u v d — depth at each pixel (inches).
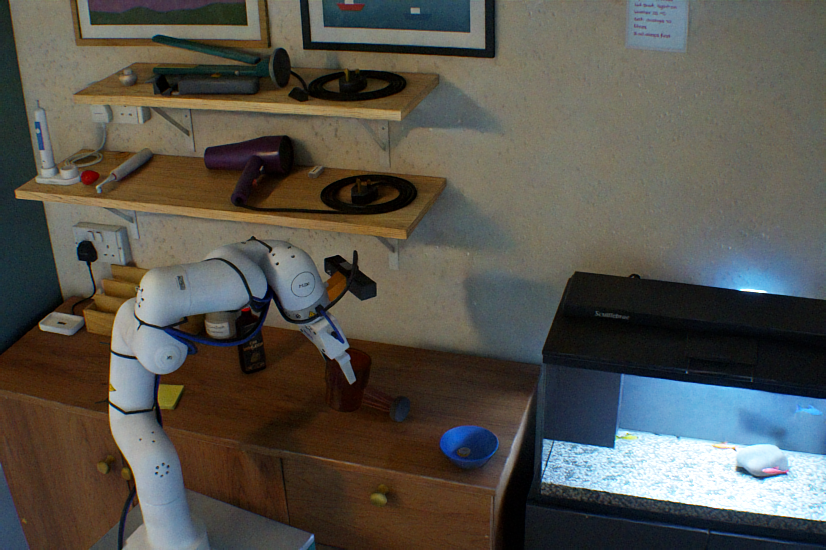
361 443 72.38
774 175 68.32
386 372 80.99
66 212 91.49
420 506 70.40
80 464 81.21
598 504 68.57
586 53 68.98
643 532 67.96
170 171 80.75
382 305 84.42
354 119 77.33
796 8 62.53
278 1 74.77
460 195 77.36
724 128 68.06
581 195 74.05
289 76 72.36
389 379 80.04
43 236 92.58
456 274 80.69
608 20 67.37
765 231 70.42
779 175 68.19
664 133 69.73
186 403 77.69
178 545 61.86
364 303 84.93
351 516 73.13
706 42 65.74
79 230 90.18
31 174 89.62
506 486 73.10
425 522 70.97
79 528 85.64
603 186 73.14
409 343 85.30
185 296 55.67
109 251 90.08
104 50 81.89
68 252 93.71
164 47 79.86
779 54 64.35
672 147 70.00
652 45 66.94
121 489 80.82
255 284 58.01
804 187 67.93
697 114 68.28
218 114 81.11
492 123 73.77
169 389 78.93
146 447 58.82
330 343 62.33
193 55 79.33
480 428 71.26
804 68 64.17
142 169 81.53
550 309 79.33
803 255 70.21
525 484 82.55
